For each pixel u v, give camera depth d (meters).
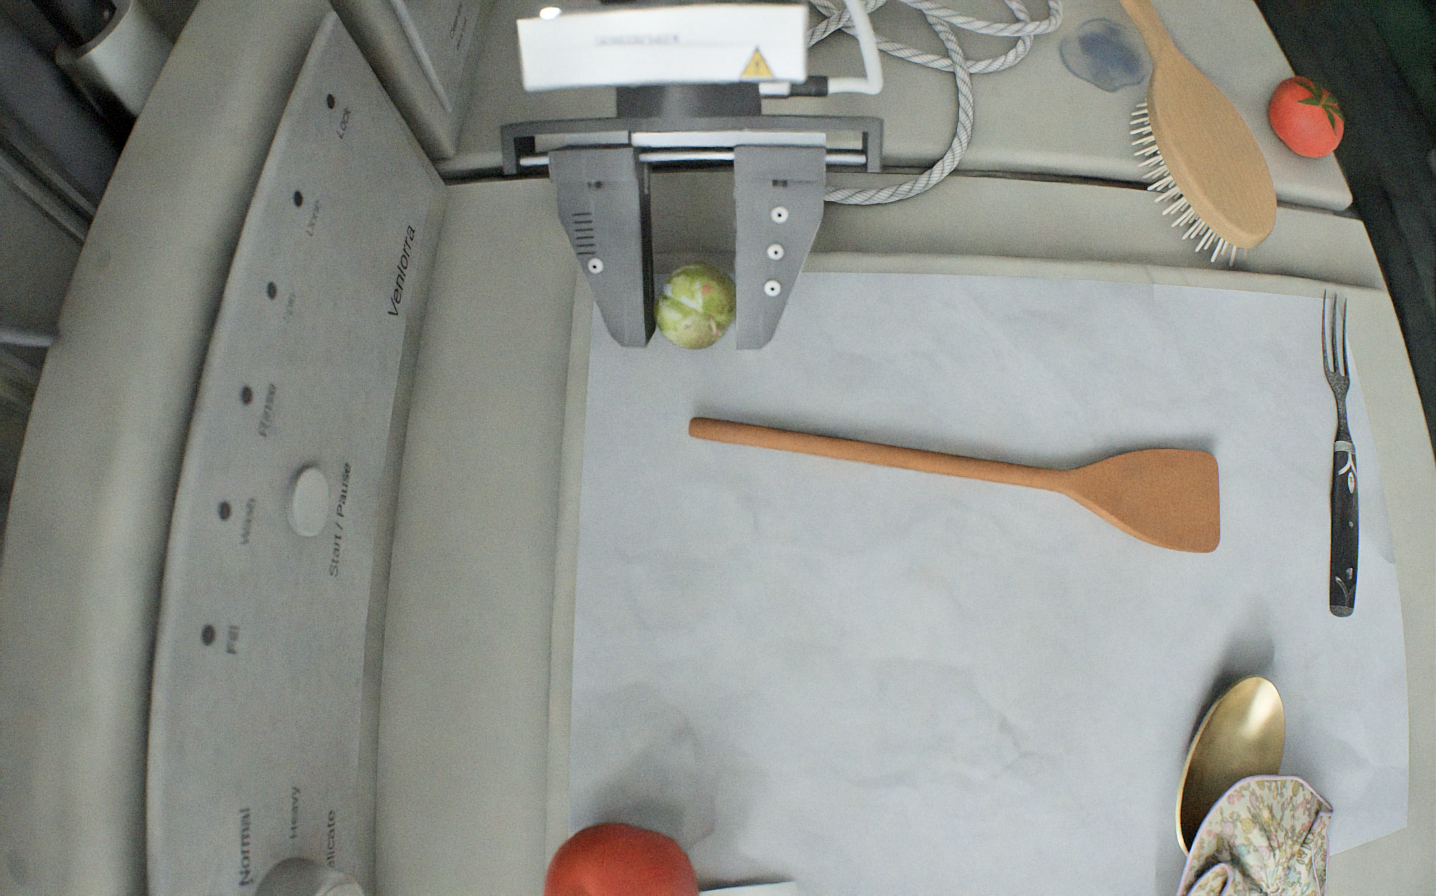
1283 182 0.387
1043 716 0.279
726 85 0.251
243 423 0.222
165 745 0.172
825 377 0.331
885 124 0.406
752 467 0.320
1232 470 0.306
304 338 0.260
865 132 0.271
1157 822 0.259
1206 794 0.258
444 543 0.341
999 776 0.272
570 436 0.330
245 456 0.223
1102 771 0.269
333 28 0.258
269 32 0.237
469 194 0.405
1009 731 0.278
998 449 0.316
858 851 0.267
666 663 0.295
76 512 0.174
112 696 0.165
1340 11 1.684
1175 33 0.431
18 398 0.226
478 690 0.318
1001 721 0.279
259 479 0.231
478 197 0.404
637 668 0.295
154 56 0.237
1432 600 0.274
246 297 0.221
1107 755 0.271
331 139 0.269
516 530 0.341
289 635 0.245
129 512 0.181
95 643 0.165
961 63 0.400
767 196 0.278
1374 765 0.252
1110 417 0.318
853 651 0.293
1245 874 0.224
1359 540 0.289
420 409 0.363
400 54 0.338
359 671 0.296
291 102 0.241
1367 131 1.508
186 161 0.213
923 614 0.296
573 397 0.336
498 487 0.348
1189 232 0.361
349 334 0.295
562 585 0.309
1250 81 0.416
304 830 0.238
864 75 0.419
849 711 0.285
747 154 0.265
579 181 0.284
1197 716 0.272
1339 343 0.323
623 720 0.289
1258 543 0.294
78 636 0.163
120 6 0.217
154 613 0.186
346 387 0.294
